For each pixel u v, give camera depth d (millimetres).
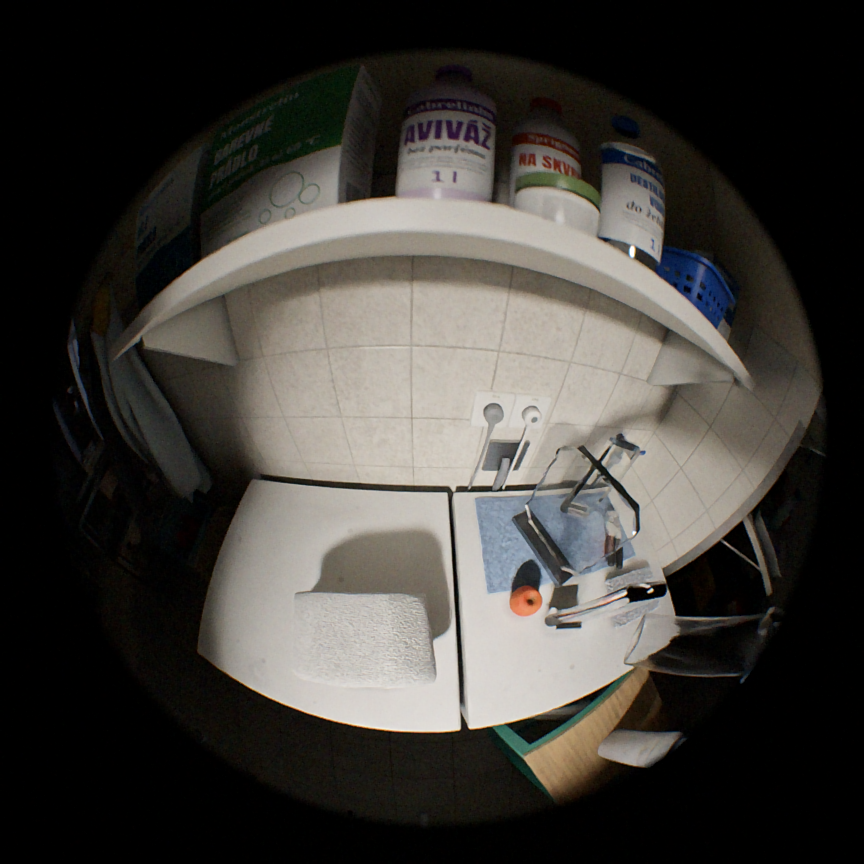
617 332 320
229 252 69
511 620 331
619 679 198
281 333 315
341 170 81
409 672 193
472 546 456
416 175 99
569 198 74
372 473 568
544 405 429
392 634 233
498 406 418
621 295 171
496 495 562
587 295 283
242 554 360
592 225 86
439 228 85
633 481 571
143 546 480
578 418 464
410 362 375
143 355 229
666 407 436
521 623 324
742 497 155
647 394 412
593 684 184
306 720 342
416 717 176
